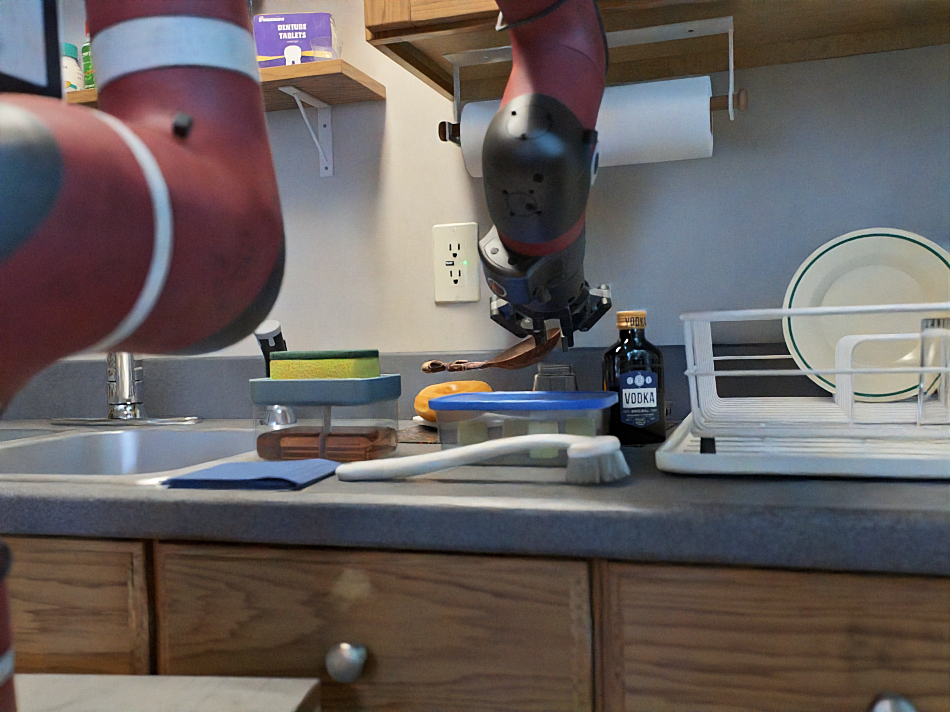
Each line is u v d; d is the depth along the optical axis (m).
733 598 0.644
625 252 1.275
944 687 0.606
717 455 0.752
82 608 0.810
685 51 1.222
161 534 0.768
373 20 1.030
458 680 0.707
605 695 0.693
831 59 1.189
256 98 0.630
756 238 1.223
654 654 0.662
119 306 0.479
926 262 1.005
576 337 1.300
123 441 1.324
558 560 0.688
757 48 1.208
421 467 0.777
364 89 1.315
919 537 0.595
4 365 0.445
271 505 0.735
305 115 1.338
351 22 1.385
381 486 0.766
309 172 1.415
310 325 1.424
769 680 0.639
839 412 0.946
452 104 1.343
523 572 0.690
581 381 1.278
